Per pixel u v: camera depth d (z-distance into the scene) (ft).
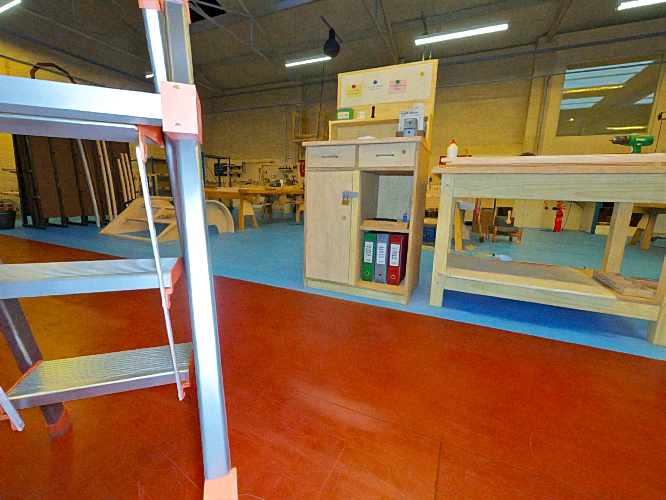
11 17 19.114
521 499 2.098
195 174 1.214
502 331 4.722
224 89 33.199
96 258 8.643
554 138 20.740
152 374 2.075
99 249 9.870
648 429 2.779
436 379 3.438
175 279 1.822
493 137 23.010
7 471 2.189
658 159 4.088
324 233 6.150
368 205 6.502
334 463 2.333
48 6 20.673
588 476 2.288
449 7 19.552
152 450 2.400
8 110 0.986
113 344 3.985
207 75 31.082
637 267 9.608
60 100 0.935
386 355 3.917
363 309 5.446
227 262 8.638
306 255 6.416
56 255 8.860
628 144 5.613
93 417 2.722
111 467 2.244
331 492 2.107
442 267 5.557
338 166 5.797
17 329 1.967
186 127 1.054
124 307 5.212
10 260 8.132
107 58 24.255
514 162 4.788
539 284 5.010
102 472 2.203
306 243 6.370
